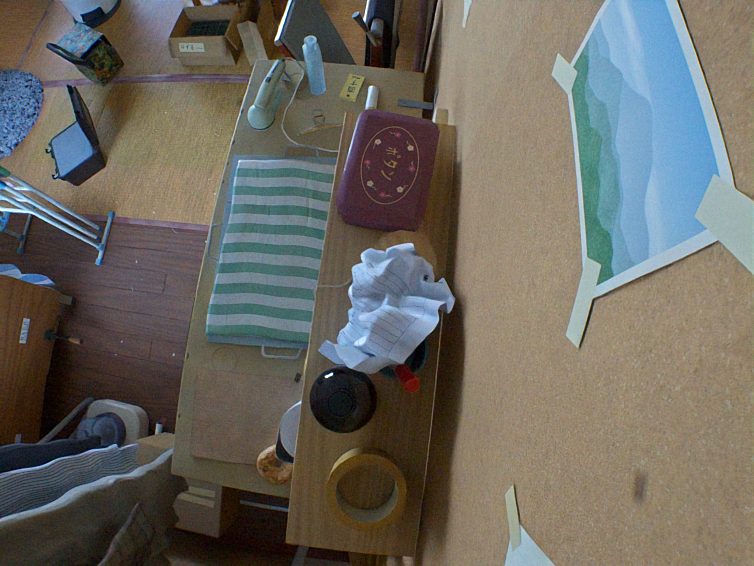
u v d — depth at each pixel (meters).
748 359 0.086
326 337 0.560
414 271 0.479
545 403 0.216
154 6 2.115
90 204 1.813
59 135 1.739
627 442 0.135
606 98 0.172
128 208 1.814
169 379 1.653
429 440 0.557
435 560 0.398
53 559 0.489
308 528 0.503
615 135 0.164
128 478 0.748
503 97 0.372
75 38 1.705
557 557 0.164
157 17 2.092
